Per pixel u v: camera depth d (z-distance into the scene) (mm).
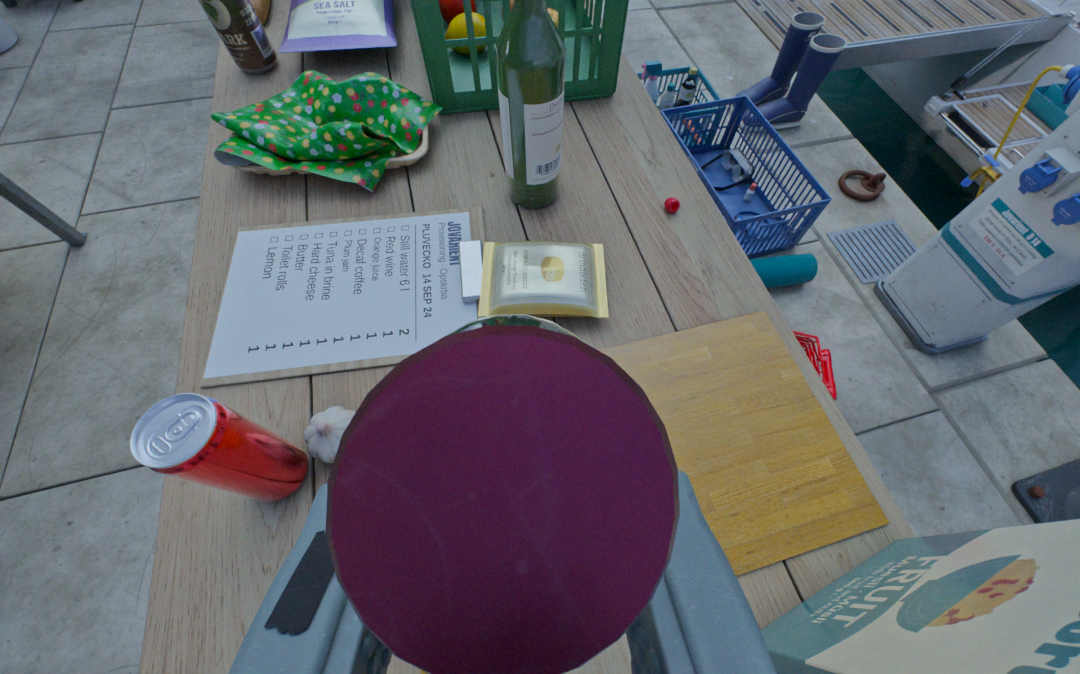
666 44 2370
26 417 1300
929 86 3441
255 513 419
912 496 1289
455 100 688
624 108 731
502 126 528
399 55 778
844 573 413
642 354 511
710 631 57
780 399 491
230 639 372
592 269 537
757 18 2535
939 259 1391
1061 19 2592
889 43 2402
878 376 1471
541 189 586
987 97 2743
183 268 1570
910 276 1496
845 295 1624
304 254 559
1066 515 1256
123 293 1512
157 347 1422
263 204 602
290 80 733
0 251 1584
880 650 257
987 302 1288
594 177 651
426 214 599
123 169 1788
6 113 1919
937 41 2480
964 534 355
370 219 591
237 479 350
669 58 2308
